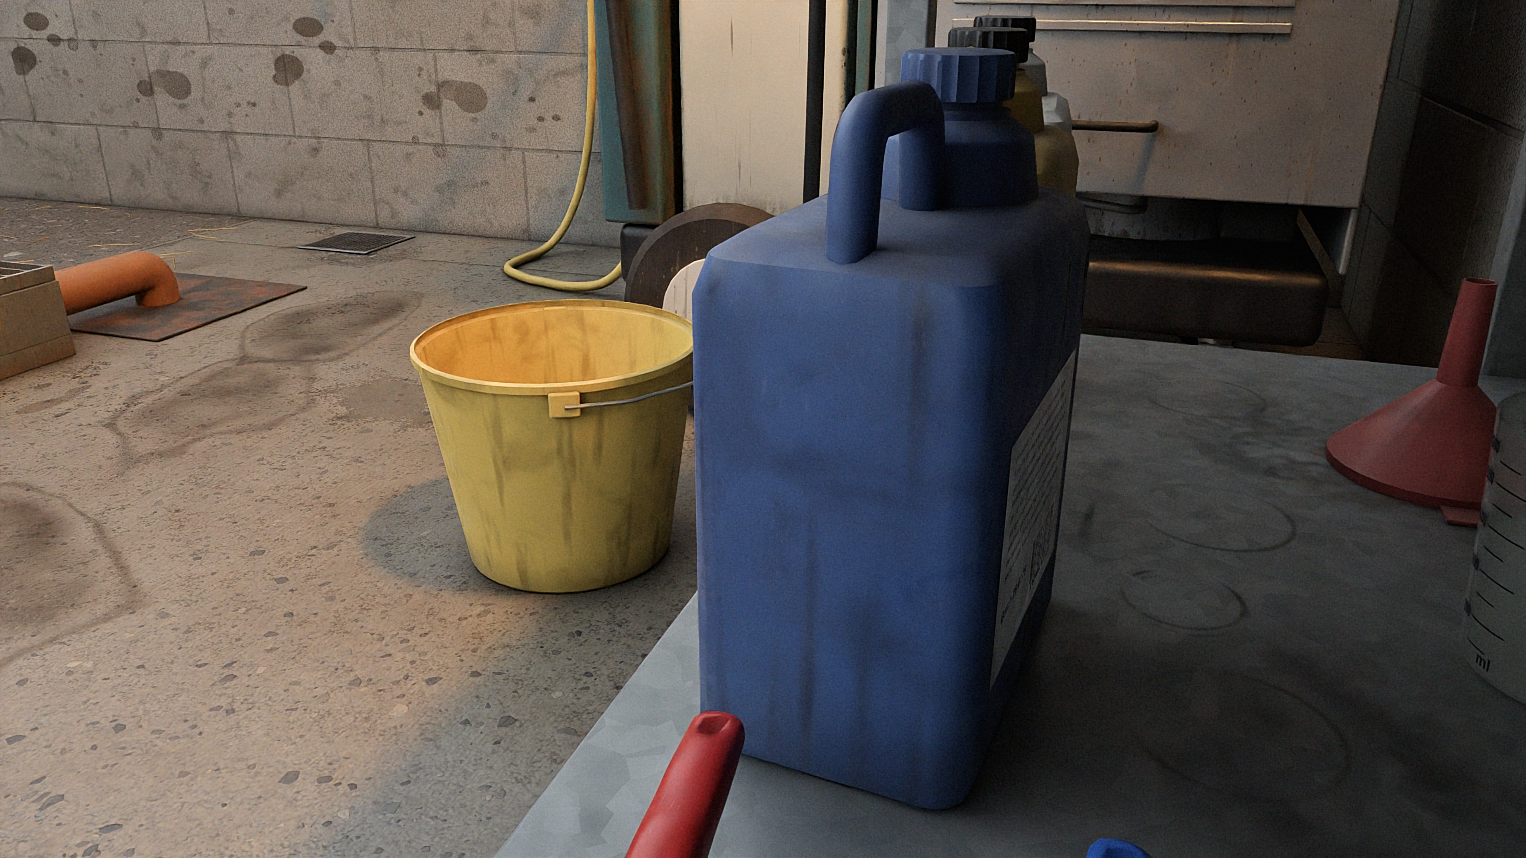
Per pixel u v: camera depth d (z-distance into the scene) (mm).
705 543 457
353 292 2340
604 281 2287
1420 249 1686
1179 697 533
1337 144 1338
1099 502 731
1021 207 480
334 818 880
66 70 3080
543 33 2597
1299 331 1440
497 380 1334
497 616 1158
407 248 2720
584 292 2348
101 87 3062
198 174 3060
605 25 1594
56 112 3143
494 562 1200
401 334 2068
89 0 2974
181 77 2966
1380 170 2035
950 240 419
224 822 875
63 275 2023
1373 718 518
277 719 997
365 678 1055
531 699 1026
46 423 1651
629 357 1352
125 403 1729
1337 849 440
